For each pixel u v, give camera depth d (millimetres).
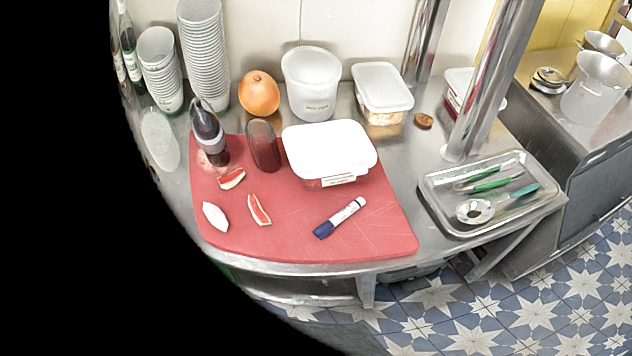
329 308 569
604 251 1192
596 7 1285
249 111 532
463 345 590
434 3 813
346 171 471
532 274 1027
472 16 956
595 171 867
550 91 945
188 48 404
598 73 936
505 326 727
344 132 546
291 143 465
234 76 617
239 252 238
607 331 672
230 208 313
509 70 634
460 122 658
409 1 819
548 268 1070
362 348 401
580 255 1161
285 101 650
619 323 715
